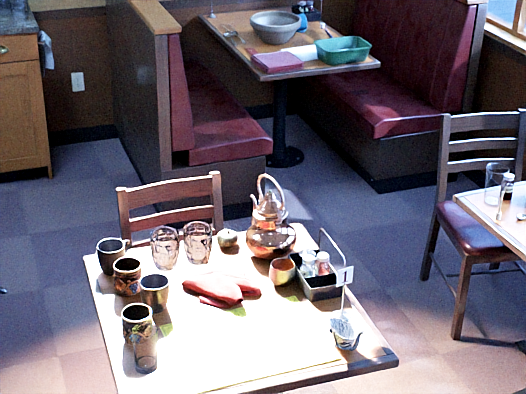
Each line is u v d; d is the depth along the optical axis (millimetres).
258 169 4270
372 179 4683
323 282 2542
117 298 2485
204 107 4530
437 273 3964
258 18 4639
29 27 4272
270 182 4745
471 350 3468
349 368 2225
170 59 3829
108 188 4652
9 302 3708
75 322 3589
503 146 3615
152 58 3857
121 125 4933
